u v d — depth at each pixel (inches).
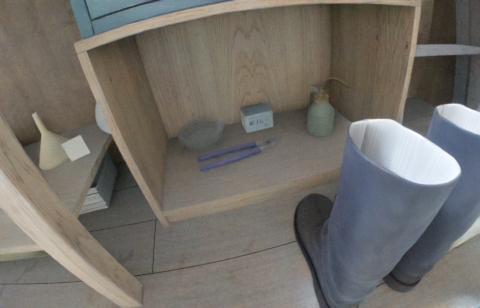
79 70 22.70
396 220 5.47
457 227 7.59
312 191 21.68
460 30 20.42
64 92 23.61
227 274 16.23
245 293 14.83
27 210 7.49
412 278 11.08
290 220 19.43
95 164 17.10
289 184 20.39
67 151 17.24
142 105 20.62
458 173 4.49
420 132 26.19
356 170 6.77
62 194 14.29
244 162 23.28
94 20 10.55
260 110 27.14
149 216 22.00
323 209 17.38
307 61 26.88
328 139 24.31
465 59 21.28
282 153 23.55
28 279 16.25
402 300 11.92
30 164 8.01
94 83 12.09
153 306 14.55
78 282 16.26
